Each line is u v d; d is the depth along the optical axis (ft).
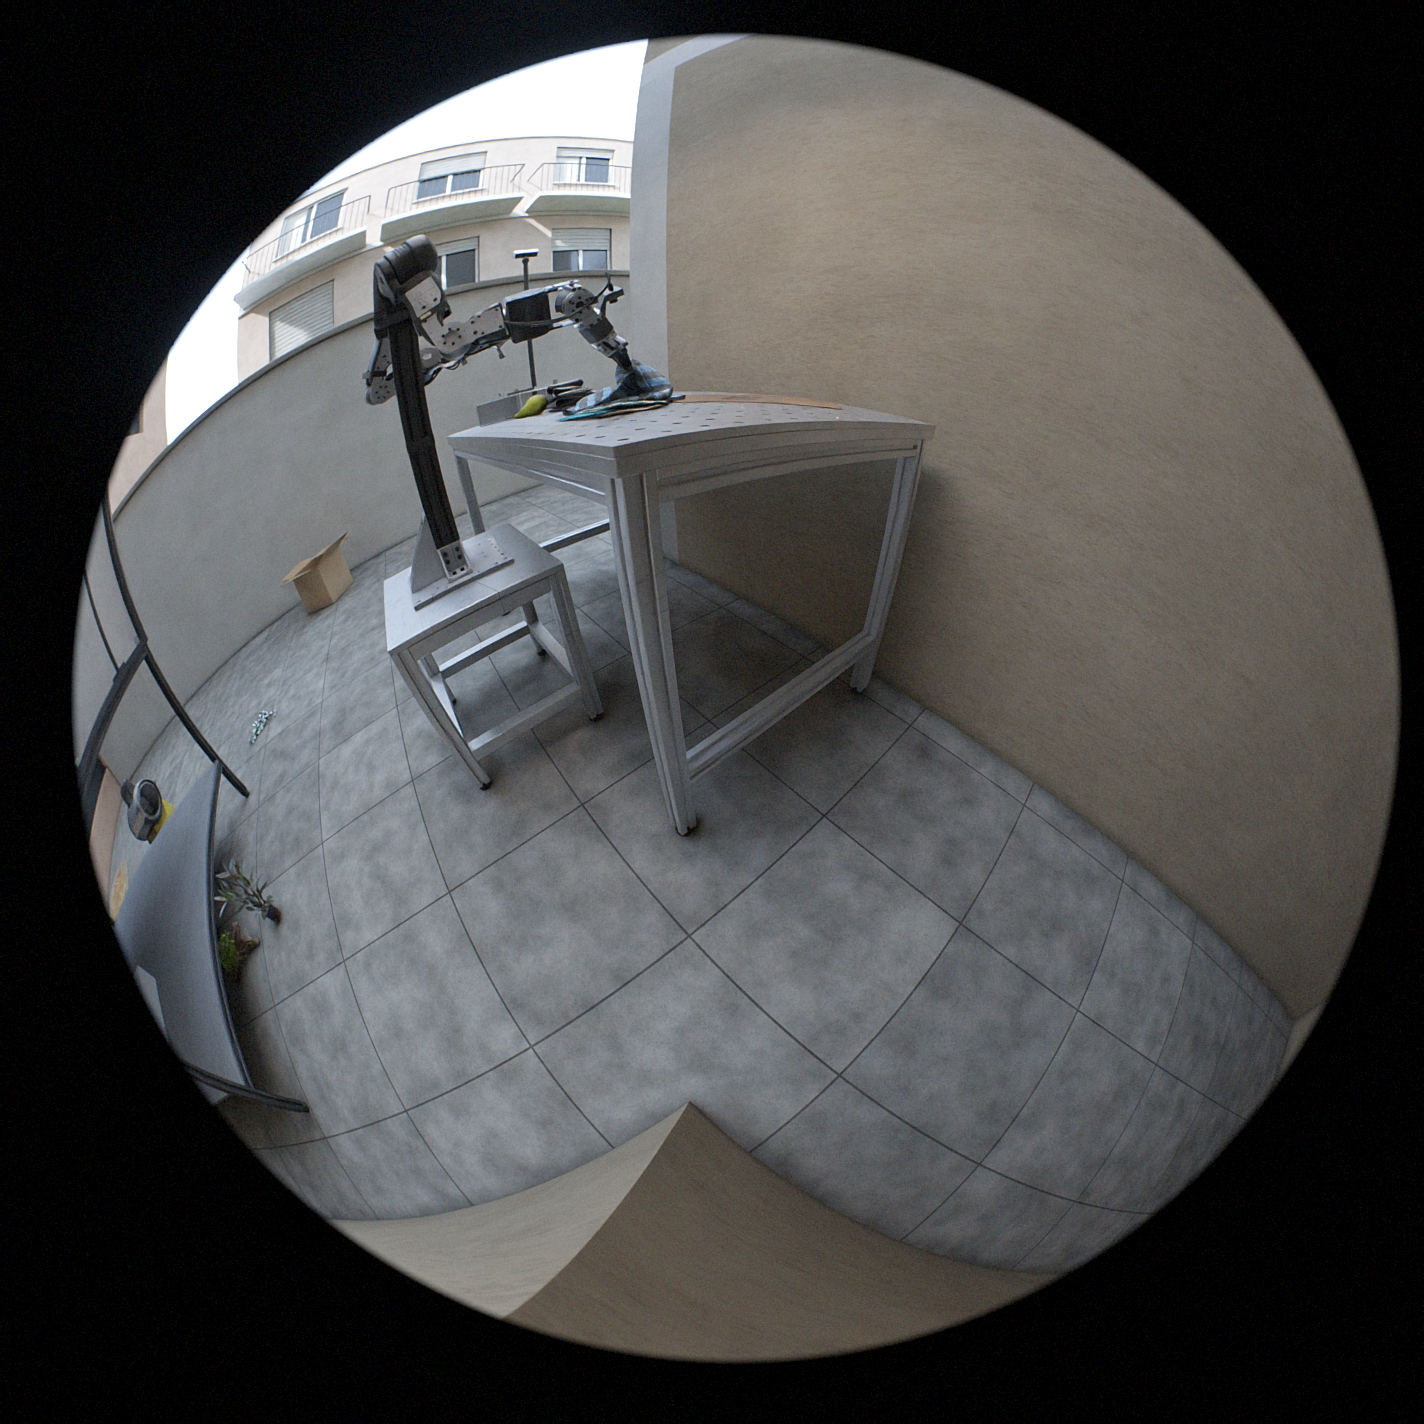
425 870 2.438
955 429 2.233
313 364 3.201
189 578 2.786
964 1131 1.209
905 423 1.916
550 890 2.477
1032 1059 1.463
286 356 2.367
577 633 2.959
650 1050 1.770
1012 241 0.949
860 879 2.591
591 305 1.465
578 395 2.746
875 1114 1.428
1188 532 1.275
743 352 3.047
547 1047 1.696
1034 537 2.226
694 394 3.007
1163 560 1.515
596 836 2.807
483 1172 0.887
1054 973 1.881
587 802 3.010
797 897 2.515
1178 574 1.456
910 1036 1.780
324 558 5.284
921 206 1.113
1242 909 1.237
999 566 2.553
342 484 5.717
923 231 1.288
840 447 1.732
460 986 1.869
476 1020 1.724
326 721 3.471
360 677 4.061
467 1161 0.913
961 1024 1.778
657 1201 0.441
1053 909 2.239
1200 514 1.143
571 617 2.845
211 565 3.351
